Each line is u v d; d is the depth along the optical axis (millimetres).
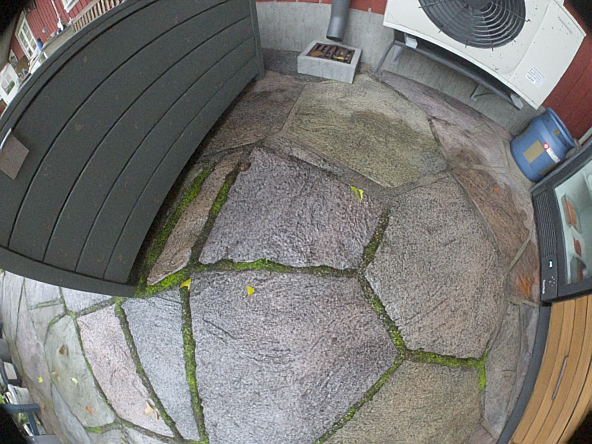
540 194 568
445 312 503
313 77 900
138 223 503
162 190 569
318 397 432
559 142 409
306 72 898
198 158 716
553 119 394
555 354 227
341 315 518
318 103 818
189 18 359
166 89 429
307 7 752
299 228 610
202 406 409
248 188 660
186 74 468
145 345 468
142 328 487
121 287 464
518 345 414
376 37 807
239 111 805
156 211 568
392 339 486
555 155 458
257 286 550
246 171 685
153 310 512
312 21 831
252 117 787
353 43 892
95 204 341
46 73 106
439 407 383
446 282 538
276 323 512
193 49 442
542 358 305
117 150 362
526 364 370
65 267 272
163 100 438
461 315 495
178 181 678
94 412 313
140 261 568
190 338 488
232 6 455
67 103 188
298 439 376
